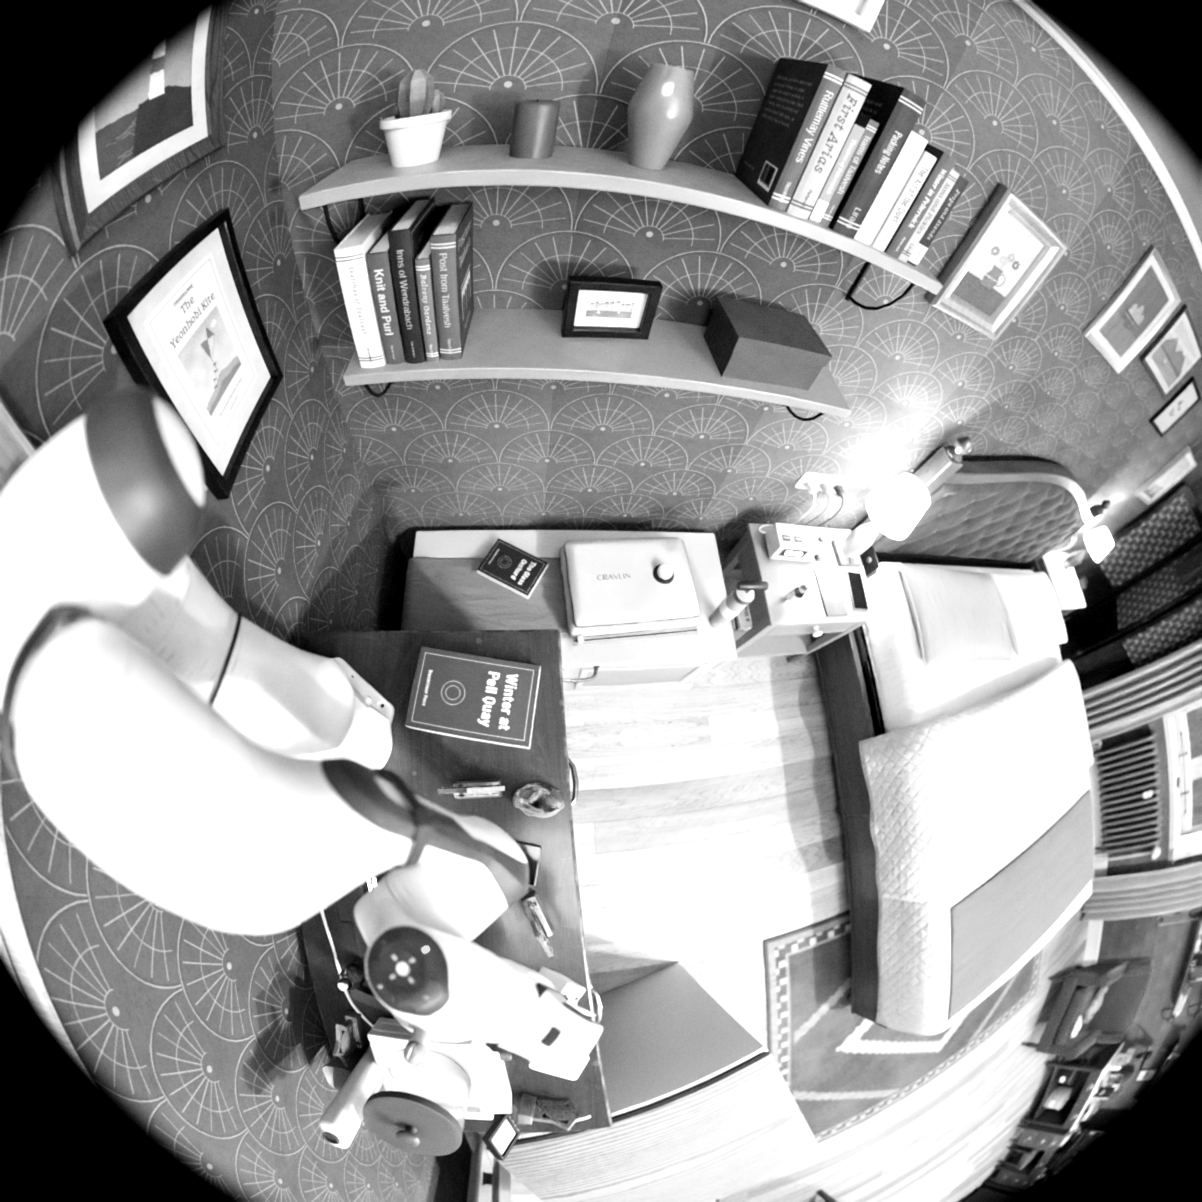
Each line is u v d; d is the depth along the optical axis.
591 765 1.657
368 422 0.951
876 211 0.421
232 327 0.399
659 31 0.261
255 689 0.302
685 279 0.719
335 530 0.928
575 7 0.211
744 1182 0.415
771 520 1.587
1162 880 0.931
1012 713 1.330
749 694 1.891
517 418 1.032
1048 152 0.250
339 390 0.838
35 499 0.061
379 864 0.205
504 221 0.571
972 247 0.531
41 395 0.106
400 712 0.704
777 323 0.720
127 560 0.112
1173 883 0.819
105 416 0.088
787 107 0.323
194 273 0.272
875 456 1.254
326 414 0.812
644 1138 0.516
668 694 1.827
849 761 1.661
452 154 0.390
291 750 0.348
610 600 1.291
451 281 0.523
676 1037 0.864
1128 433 0.976
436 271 0.502
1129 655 1.778
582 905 1.426
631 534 1.507
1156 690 1.501
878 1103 1.011
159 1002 0.129
